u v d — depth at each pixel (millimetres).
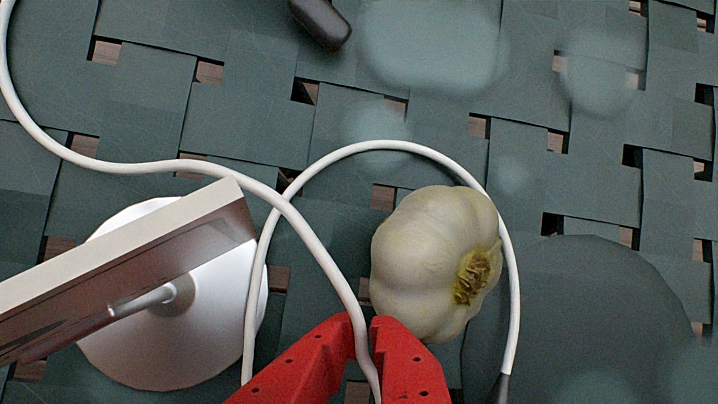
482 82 181
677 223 193
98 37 160
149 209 148
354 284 164
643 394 177
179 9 164
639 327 181
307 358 102
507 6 190
